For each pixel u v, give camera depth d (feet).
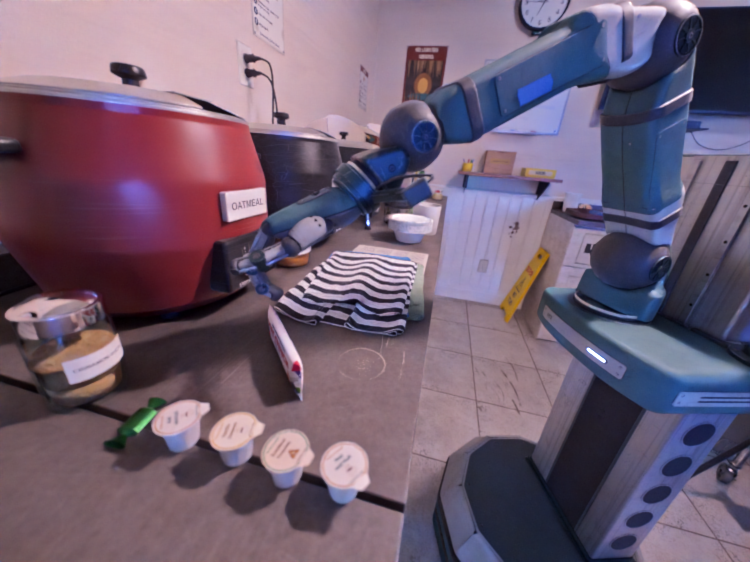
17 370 1.042
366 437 0.900
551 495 2.800
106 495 0.701
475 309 8.254
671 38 1.126
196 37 2.426
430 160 1.071
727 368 1.383
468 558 2.458
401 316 1.510
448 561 2.624
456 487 2.874
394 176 1.035
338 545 0.646
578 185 7.086
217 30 2.613
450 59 6.821
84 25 1.718
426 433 4.349
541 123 6.811
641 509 2.111
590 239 5.942
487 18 6.399
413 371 1.200
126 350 1.185
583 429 2.473
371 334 1.428
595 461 2.342
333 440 0.882
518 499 2.784
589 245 5.983
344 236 3.128
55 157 0.971
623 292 1.812
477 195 7.705
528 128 6.907
